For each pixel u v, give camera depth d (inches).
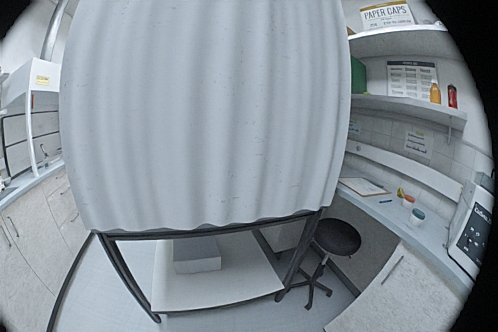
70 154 11.35
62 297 22.82
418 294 6.67
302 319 29.84
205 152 15.56
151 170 14.57
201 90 13.01
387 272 13.30
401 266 11.20
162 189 15.55
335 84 15.21
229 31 10.73
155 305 26.33
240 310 34.45
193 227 17.52
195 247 38.70
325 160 19.02
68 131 10.50
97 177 13.14
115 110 11.22
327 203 22.79
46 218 25.19
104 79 9.91
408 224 12.43
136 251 51.25
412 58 11.10
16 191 14.55
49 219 26.47
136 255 49.44
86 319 21.17
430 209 14.48
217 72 12.53
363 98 22.94
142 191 14.96
